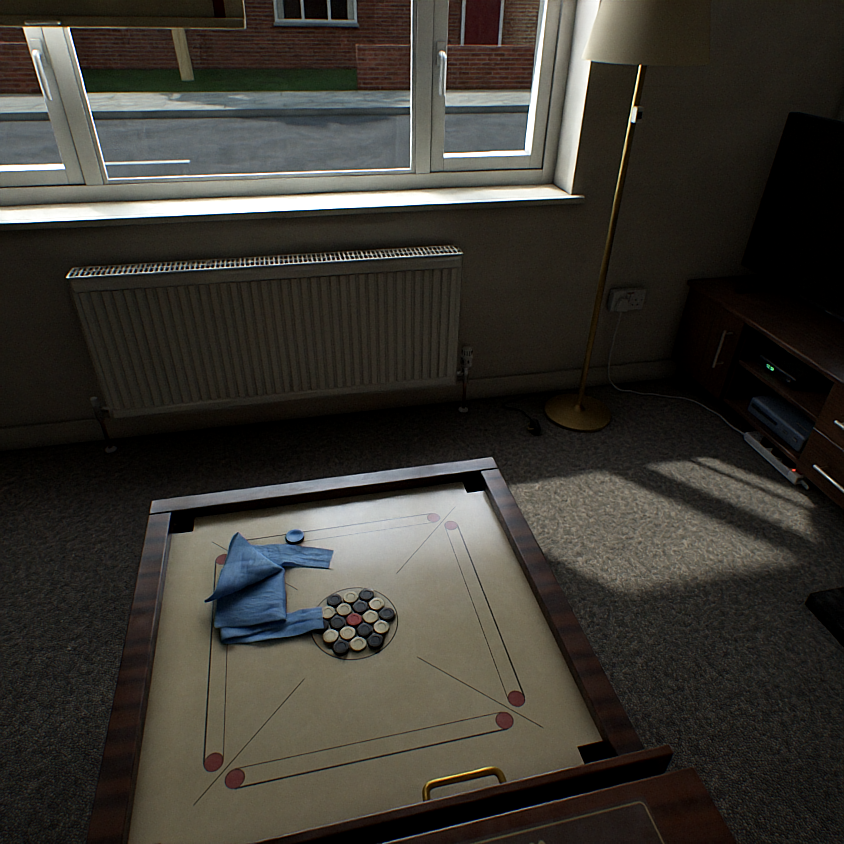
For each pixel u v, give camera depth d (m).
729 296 2.446
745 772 1.428
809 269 2.234
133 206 2.093
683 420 2.620
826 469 2.022
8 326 2.127
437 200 2.222
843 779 1.419
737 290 2.465
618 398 2.755
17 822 1.315
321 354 2.305
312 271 2.120
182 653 1.153
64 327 2.171
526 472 2.314
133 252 2.084
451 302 2.305
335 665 1.138
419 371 2.448
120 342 2.110
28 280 2.059
